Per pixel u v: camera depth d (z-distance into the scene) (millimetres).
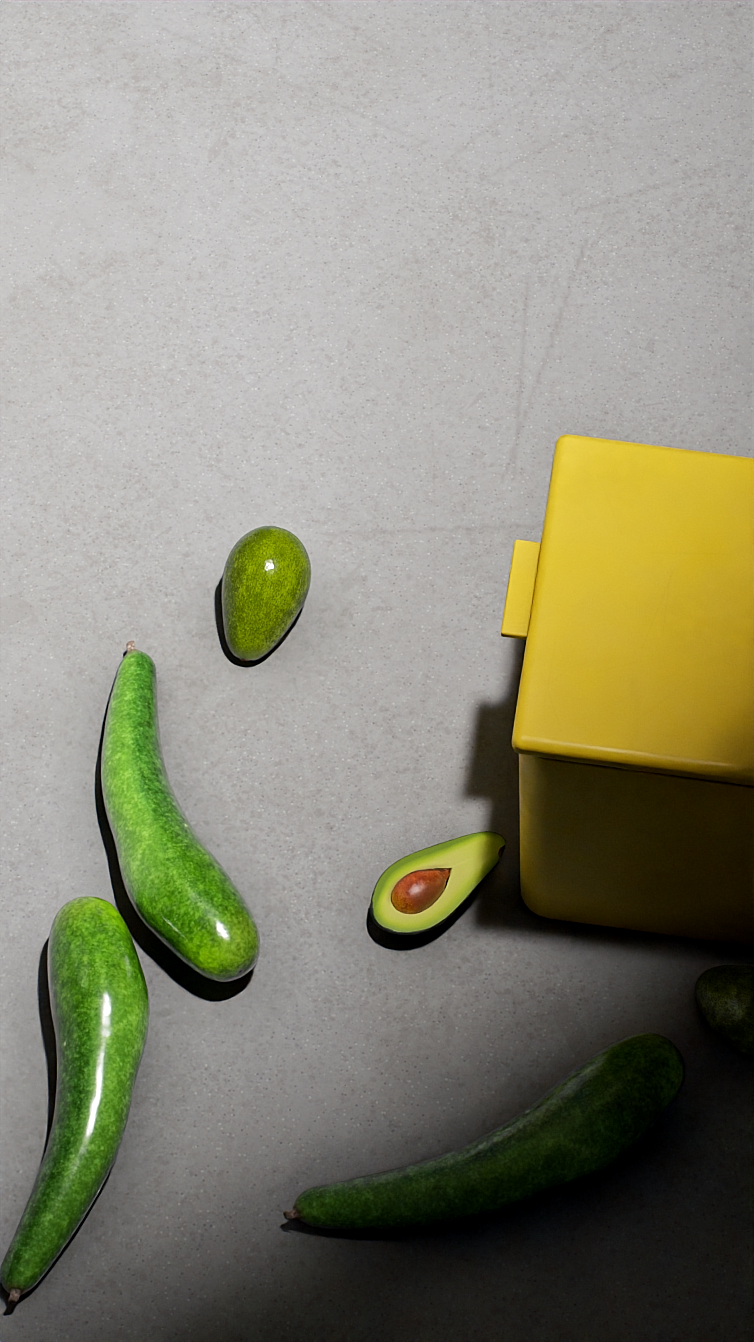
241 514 2938
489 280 3058
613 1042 2703
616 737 2492
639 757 2486
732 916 2694
